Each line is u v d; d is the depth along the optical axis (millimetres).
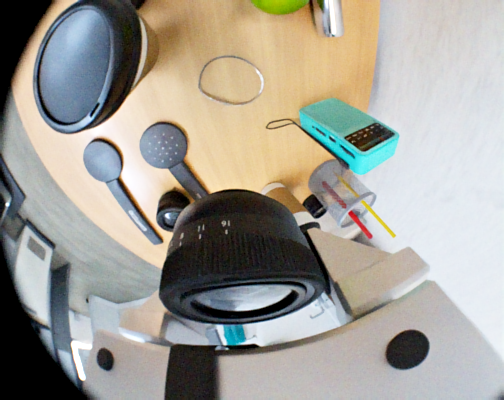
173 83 117
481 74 91
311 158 278
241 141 197
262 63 148
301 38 145
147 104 113
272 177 263
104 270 902
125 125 109
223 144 187
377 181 340
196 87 132
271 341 1249
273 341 1249
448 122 161
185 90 127
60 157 62
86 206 112
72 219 506
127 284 1211
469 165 151
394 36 167
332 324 1364
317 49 161
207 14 90
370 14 146
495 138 105
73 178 85
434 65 142
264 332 1319
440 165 196
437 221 224
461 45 94
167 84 114
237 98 161
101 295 1018
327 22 121
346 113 184
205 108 150
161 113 127
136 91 99
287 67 163
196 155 177
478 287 144
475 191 150
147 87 104
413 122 214
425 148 211
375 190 356
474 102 116
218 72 133
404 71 187
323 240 62
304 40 148
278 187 256
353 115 179
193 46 104
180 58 105
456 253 193
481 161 132
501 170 107
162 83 110
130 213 156
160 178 166
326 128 168
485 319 110
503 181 106
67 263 508
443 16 89
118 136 109
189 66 115
